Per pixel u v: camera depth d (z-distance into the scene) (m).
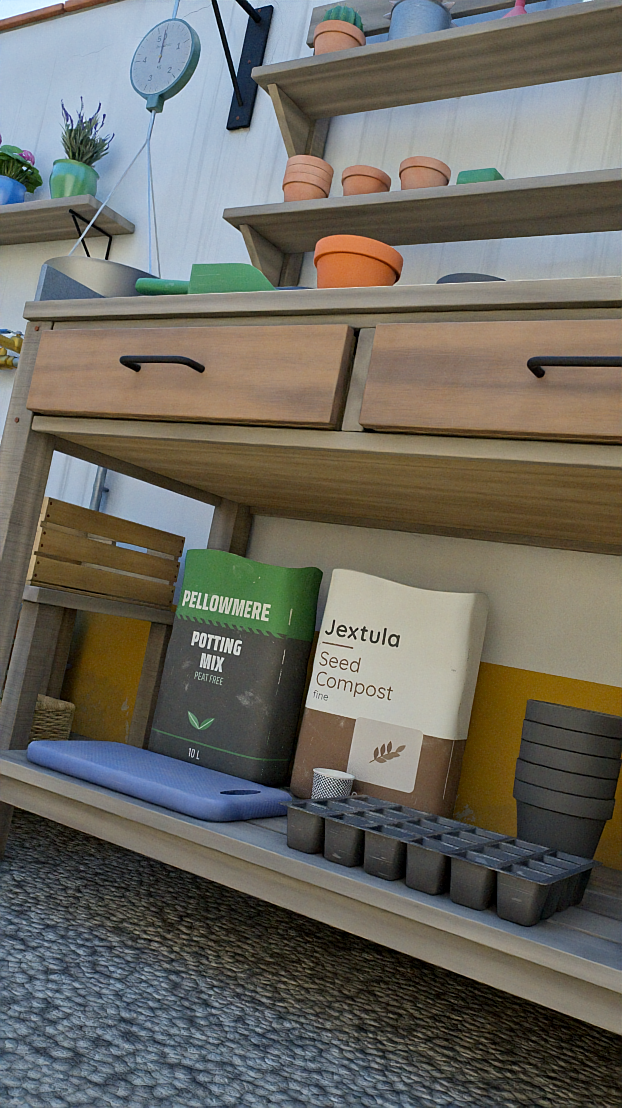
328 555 1.793
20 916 1.313
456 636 1.405
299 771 1.474
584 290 0.979
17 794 1.338
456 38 1.587
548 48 1.568
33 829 1.791
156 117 2.240
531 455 0.992
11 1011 1.020
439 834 1.125
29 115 2.492
